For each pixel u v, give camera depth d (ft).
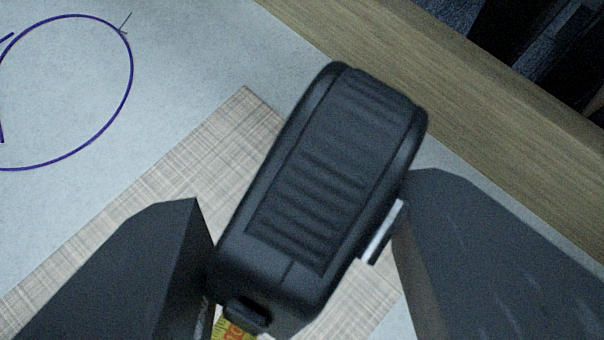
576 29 3.108
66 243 1.005
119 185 1.063
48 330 0.216
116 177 1.071
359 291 0.959
